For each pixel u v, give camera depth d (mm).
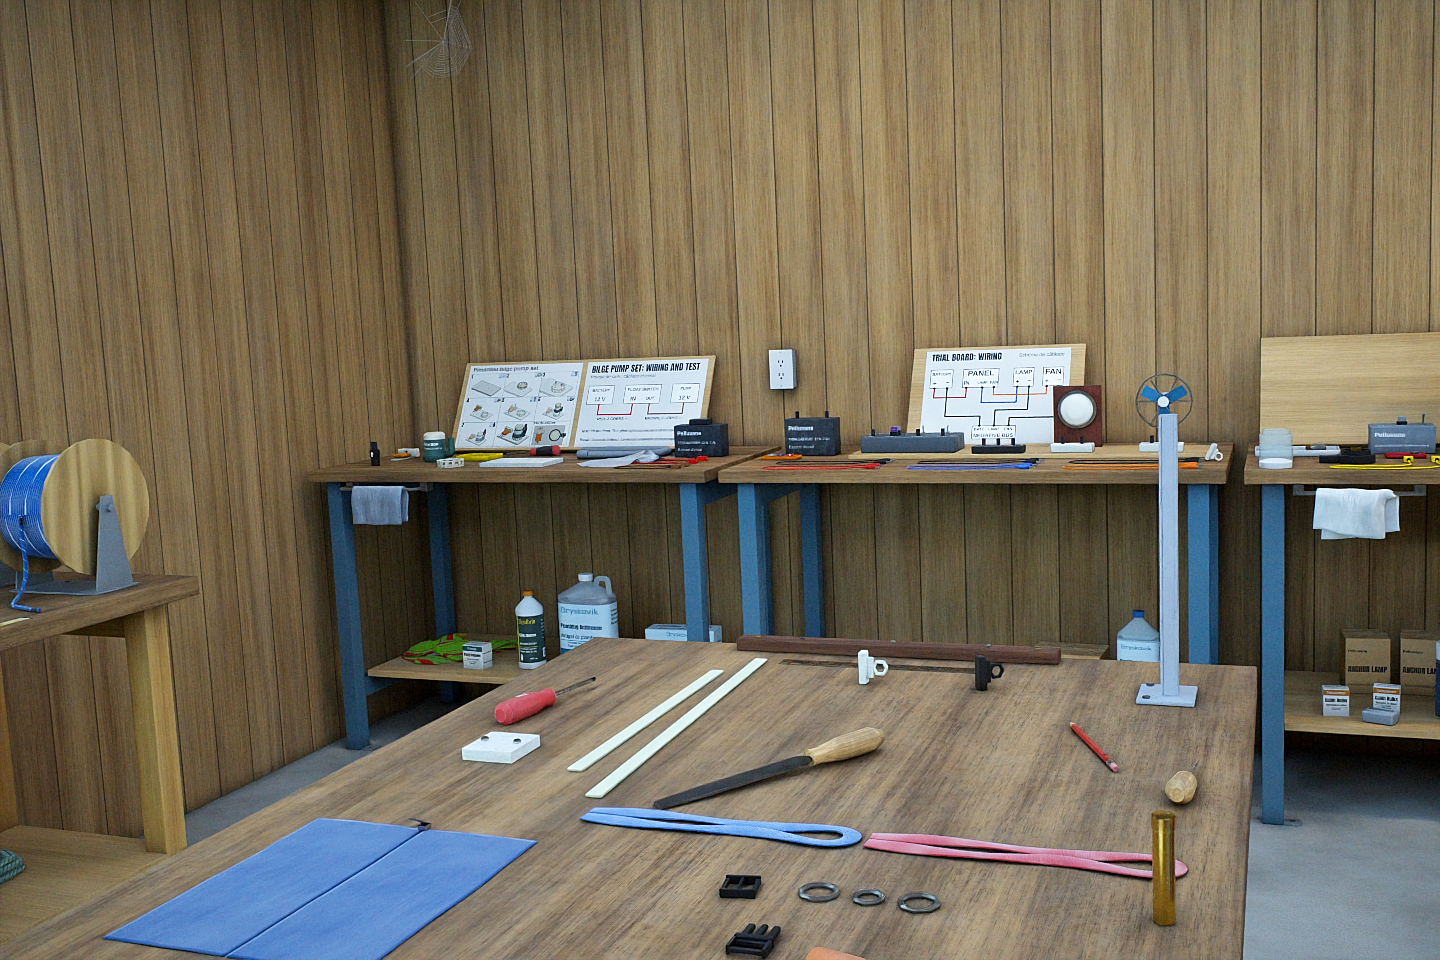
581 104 4603
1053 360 4120
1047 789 1503
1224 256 3976
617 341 4665
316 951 1189
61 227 3540
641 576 4744
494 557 4936
